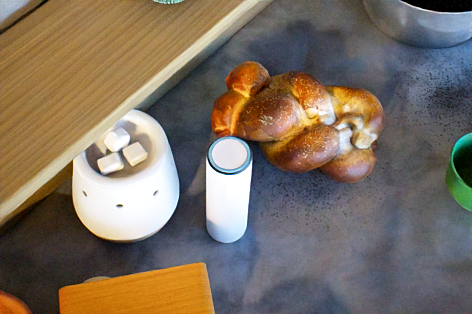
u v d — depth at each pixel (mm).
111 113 822
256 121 1017
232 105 1039
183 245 973
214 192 896
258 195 1021
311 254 975
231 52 1163
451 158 999
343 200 1023
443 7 1210
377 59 1170
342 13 1222
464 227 1009
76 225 981
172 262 959
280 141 1028
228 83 1081
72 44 873
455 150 1023
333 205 1018
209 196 914
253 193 1022
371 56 1173
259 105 1024
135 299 842
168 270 864
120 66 859
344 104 1057
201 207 1006
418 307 941
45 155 786
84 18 897
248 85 1056
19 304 816
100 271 947
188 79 1128
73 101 827
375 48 1183
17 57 858
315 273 960
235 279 950
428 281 962
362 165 1019
